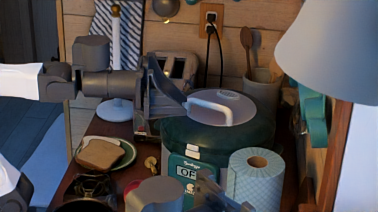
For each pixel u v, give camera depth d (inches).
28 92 46.36
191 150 52.59
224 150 51.83
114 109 74.65
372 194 40.21
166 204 28.90
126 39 74.28
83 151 64.37
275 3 71.35
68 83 45.62
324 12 9.80
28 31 146.48
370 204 40.62
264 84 70.35
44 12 143.67
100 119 73.65
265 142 53.61
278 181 46.25
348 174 39.68
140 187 29.80
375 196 40.26
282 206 60.18
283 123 74.42
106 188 59.57
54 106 148.64
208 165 52.39
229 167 46.97
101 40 45.52
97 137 67.73
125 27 73.49
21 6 143.54
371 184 39.85
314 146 42.80
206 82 77.39
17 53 150.59
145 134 68.47
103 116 73.53
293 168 66.03
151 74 44.75
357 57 9.43
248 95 58.38
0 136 135.88
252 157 47.99
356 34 9.40
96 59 45.13
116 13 68.86
